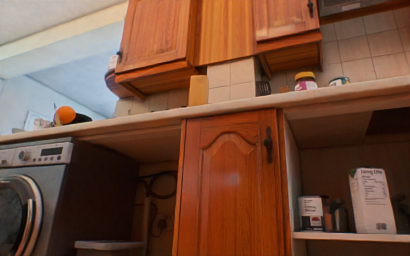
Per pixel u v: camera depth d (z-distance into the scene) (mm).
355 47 1508
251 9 1600
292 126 1093
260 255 784
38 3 2581
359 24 1548
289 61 1533
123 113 2016
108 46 2820
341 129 1105
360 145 1274
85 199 1272
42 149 1274
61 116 1415
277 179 837
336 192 1243
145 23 1779
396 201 809
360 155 1259
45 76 3886
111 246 1111
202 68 1749
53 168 1212
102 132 1245
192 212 905
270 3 1443
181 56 1544
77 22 2735
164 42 1643
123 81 1705
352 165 1257
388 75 1387
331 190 1254
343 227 966
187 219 903
